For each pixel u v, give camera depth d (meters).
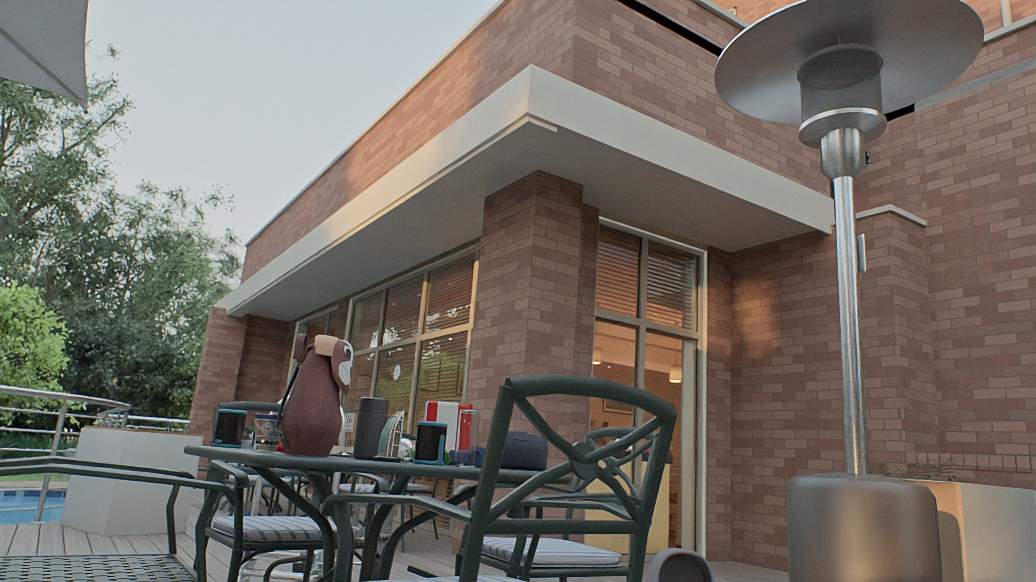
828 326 6.116
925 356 5.785
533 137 4.756
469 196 6.239
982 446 5.417
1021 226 5.494
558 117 4.645
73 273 21.334
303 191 10.716
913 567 1.737
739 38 2.191
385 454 1.721
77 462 1.871
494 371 5.493
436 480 6.478
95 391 17.067
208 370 12.084
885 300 5.730
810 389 6.141
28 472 1.416
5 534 4.828
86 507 5.316
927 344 5.837
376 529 2.116
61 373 14.790
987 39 5.965
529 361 5.188
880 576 1.733
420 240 7.630
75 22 3.004
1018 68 5.748
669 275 7.461
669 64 5.433
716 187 5.459
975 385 5.542
